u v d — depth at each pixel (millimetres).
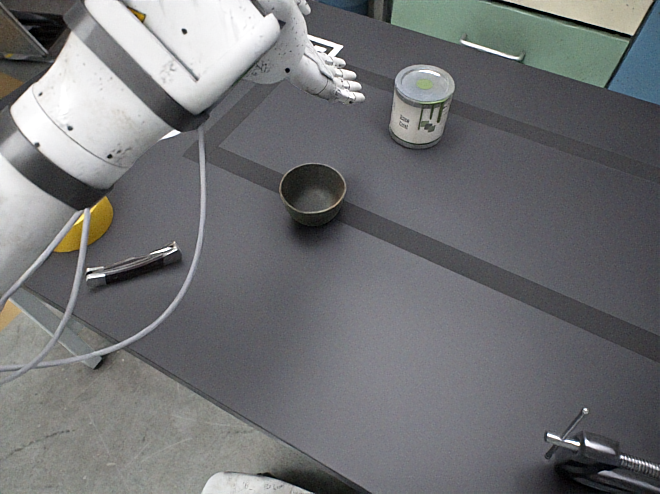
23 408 1279
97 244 668
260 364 570
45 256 331
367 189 730
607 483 467
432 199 720
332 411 539
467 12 1220
